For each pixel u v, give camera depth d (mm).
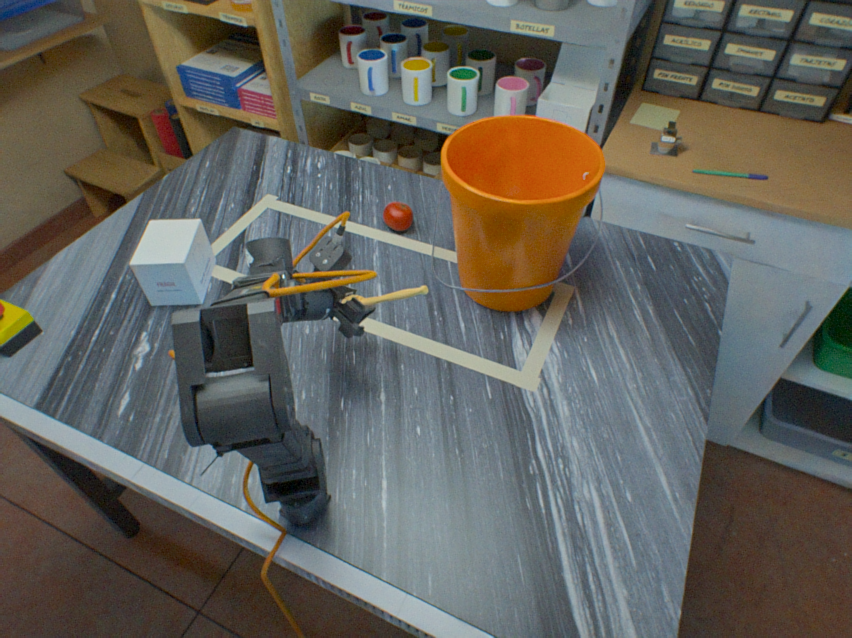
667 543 764
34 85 2229
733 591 1489
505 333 1019
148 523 1620
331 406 915
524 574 738
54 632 1436
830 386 1420
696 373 956
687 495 810
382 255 1166
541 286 993
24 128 2245
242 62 1835
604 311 1055
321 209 1274
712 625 1435
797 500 1656
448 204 1284
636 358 979
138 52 2412
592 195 872
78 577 1524
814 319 1288
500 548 760
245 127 2208
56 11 2128
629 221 1324
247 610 1463
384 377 954
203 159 1416
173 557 1556
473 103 1491
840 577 1513
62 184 2454
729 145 1284
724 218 1219
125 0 2249
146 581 1517
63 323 1043
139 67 2471
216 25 1929
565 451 858
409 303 1072
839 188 1168
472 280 1025
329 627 1435
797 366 1463
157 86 2418
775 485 1687
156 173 2412
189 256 1021
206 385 478
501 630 694
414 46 1704
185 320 477
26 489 1695
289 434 579
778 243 1205
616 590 724
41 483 1707
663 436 875
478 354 987
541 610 709
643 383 943
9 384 950
